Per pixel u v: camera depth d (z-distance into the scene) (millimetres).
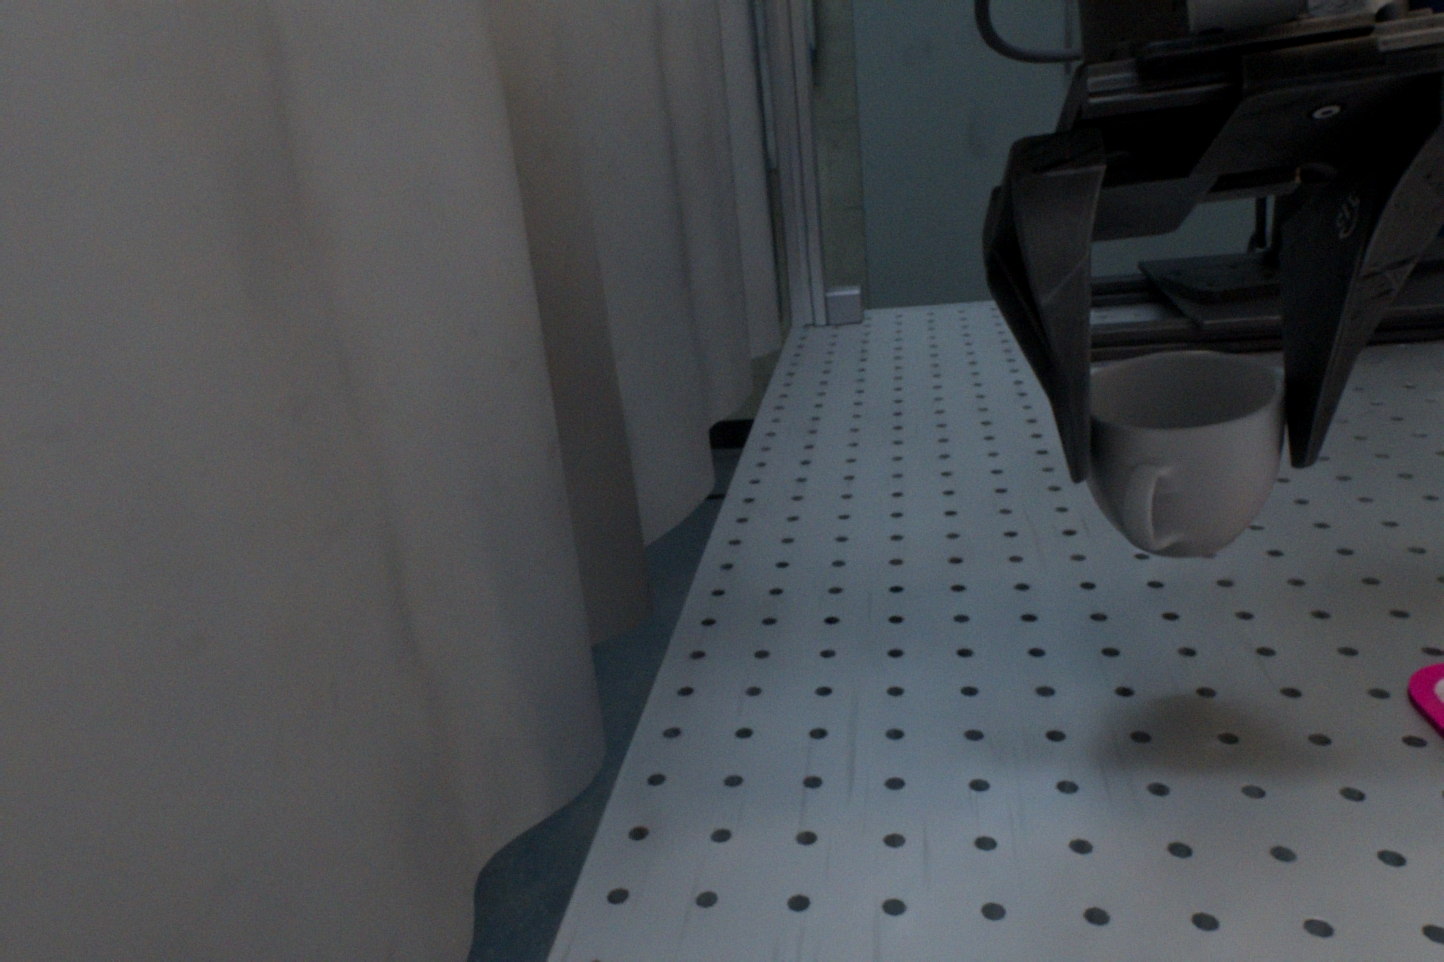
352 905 211
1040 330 323
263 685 188
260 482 188
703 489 550
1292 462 328
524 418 300
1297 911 263
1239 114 254
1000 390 662
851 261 2857
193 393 172
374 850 222
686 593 2312
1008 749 333
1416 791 297
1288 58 246
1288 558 425
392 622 245
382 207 257
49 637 152
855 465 572
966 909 274
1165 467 317
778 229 2852
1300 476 496
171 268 168
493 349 287
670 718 369
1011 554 455
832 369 748
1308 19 253
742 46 739
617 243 469
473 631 297
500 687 306
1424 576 402
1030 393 650
